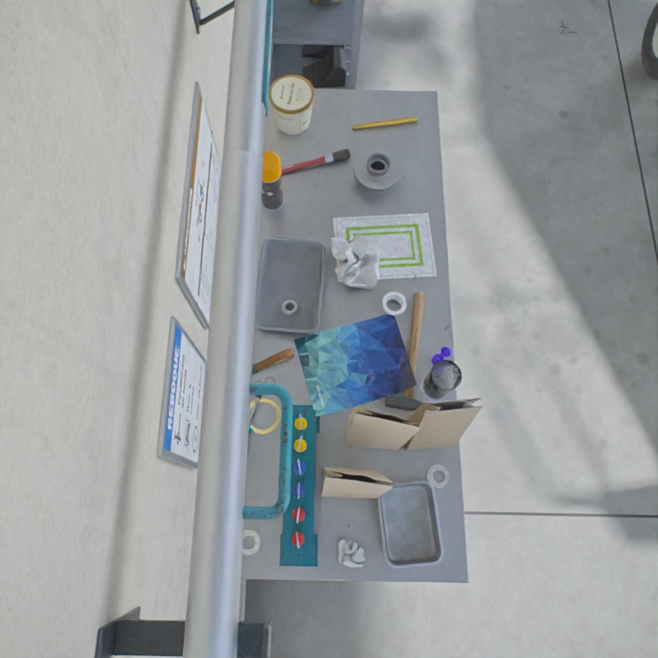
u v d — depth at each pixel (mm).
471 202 2634
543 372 2382
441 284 1555
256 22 935
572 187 2662
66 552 574
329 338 1504
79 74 583
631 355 2407
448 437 1330
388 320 1517
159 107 879
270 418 1437
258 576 1323
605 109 2802
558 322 2452
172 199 968
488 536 2179
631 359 2402
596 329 2443
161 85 888
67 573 577
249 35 923
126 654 700
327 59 2621
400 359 1485
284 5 2353
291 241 1560
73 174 574
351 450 1414
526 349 2413
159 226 891
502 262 2539
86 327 614
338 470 1202
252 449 1413
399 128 1713
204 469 713
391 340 1503
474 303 2477
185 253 1036
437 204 1632
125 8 717
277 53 2749
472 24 2966
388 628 2078
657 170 2694
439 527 1321
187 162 1066
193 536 698
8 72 450
